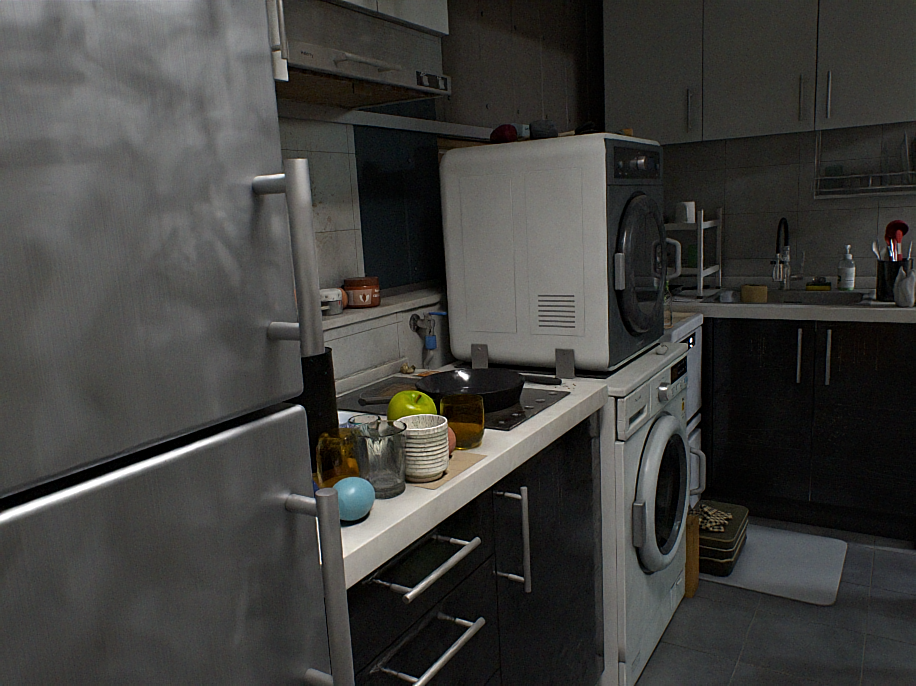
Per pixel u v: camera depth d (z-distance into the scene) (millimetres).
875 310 2530
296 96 1685
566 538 1586
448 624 1176
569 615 1623
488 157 1873
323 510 717
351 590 959
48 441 536
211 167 648
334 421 1214
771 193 3174
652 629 2068
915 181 2895
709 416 2918
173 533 633
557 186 1786
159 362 613
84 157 548
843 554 2598
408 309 2008
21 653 527
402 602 1061
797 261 3170
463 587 1212
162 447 644
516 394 1529
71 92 537
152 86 594
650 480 1863
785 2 2759
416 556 1087
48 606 542
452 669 1194
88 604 569
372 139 2028
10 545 516
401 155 2153
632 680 1927
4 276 504
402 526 1017
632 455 1824
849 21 2665
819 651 2075
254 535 714
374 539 963
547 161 1789
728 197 3268
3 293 504
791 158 3108
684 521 2153
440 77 1724
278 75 1288
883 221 2976
